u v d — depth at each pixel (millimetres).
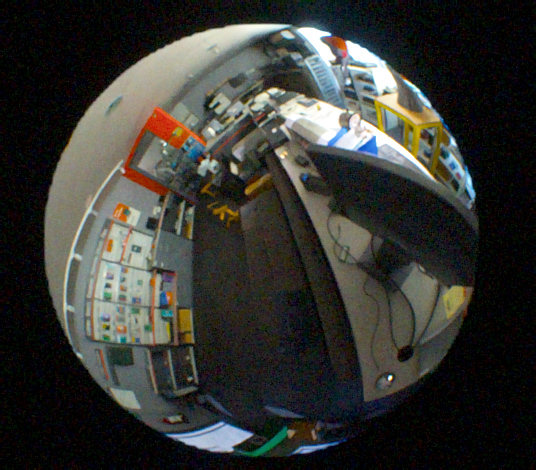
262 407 1089
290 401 990
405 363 230
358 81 906
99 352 837
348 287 472
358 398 657
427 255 165
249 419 1061
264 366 1335
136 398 790
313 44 890
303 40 869
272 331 1051
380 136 527
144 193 2762
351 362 434
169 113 2984
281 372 1205
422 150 846
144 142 2702
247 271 1951
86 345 678
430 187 103
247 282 1890
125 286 1719
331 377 922
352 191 239
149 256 2235
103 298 1352
